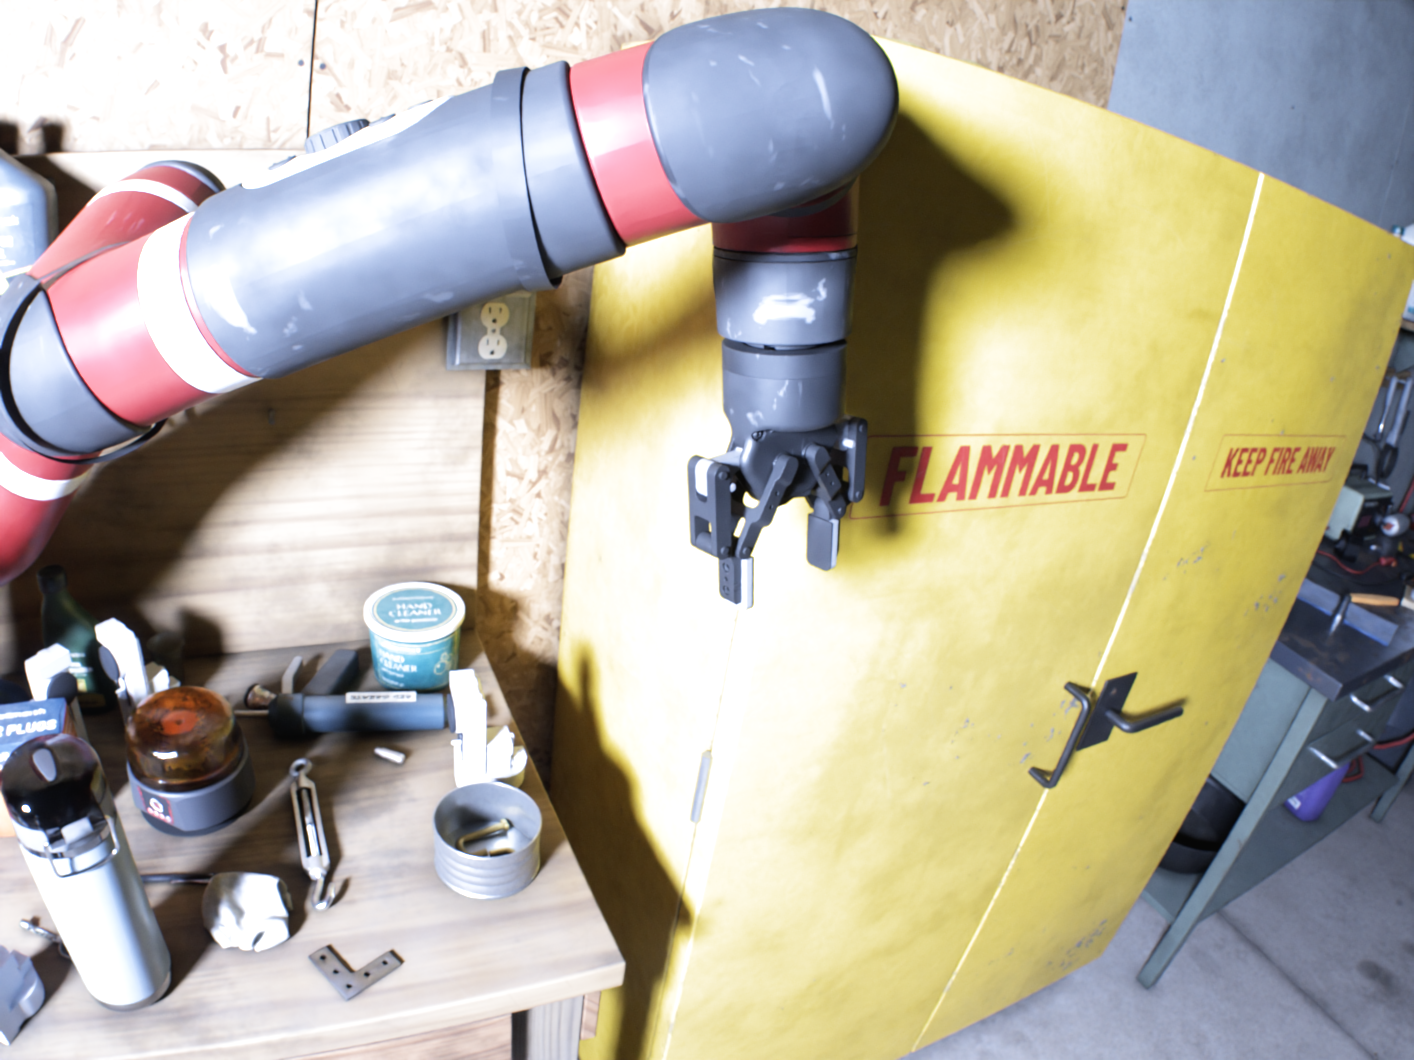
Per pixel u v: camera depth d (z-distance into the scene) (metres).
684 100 0.311
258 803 0.846
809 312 0.474
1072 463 0.854
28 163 0.713
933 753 0.979
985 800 1.090
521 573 1.240
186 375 0.365
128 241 0.413
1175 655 1.159
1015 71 1.201
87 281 0.352
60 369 0.352
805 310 0.472
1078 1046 1.608
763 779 0.865
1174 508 0.983
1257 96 1.448
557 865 0.852
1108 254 0.747
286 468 0.993
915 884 1.116
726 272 0.480
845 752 0.903
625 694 1.068
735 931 0.980
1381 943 1.878
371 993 0.676
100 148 0.765
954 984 1.366
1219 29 1.330
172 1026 0.597
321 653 1.101
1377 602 1.690
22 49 0.679
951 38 1.133
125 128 0.768
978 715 0.985
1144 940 1.892
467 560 1.158
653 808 1.016
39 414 0.366
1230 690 1.324
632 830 1.088
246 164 0.821
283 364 0.371
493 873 0.782
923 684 0.908
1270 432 1.019
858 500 0.598
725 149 0.320
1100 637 1.034
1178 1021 1.668
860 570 0.787
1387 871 2.143
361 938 0.726
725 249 0.481
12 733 0.696
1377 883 2.095
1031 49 1.194
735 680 0.808
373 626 1.017
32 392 0.358
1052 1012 1.689
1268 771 1.496
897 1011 1.316
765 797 0.880
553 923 0.784
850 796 0.946
